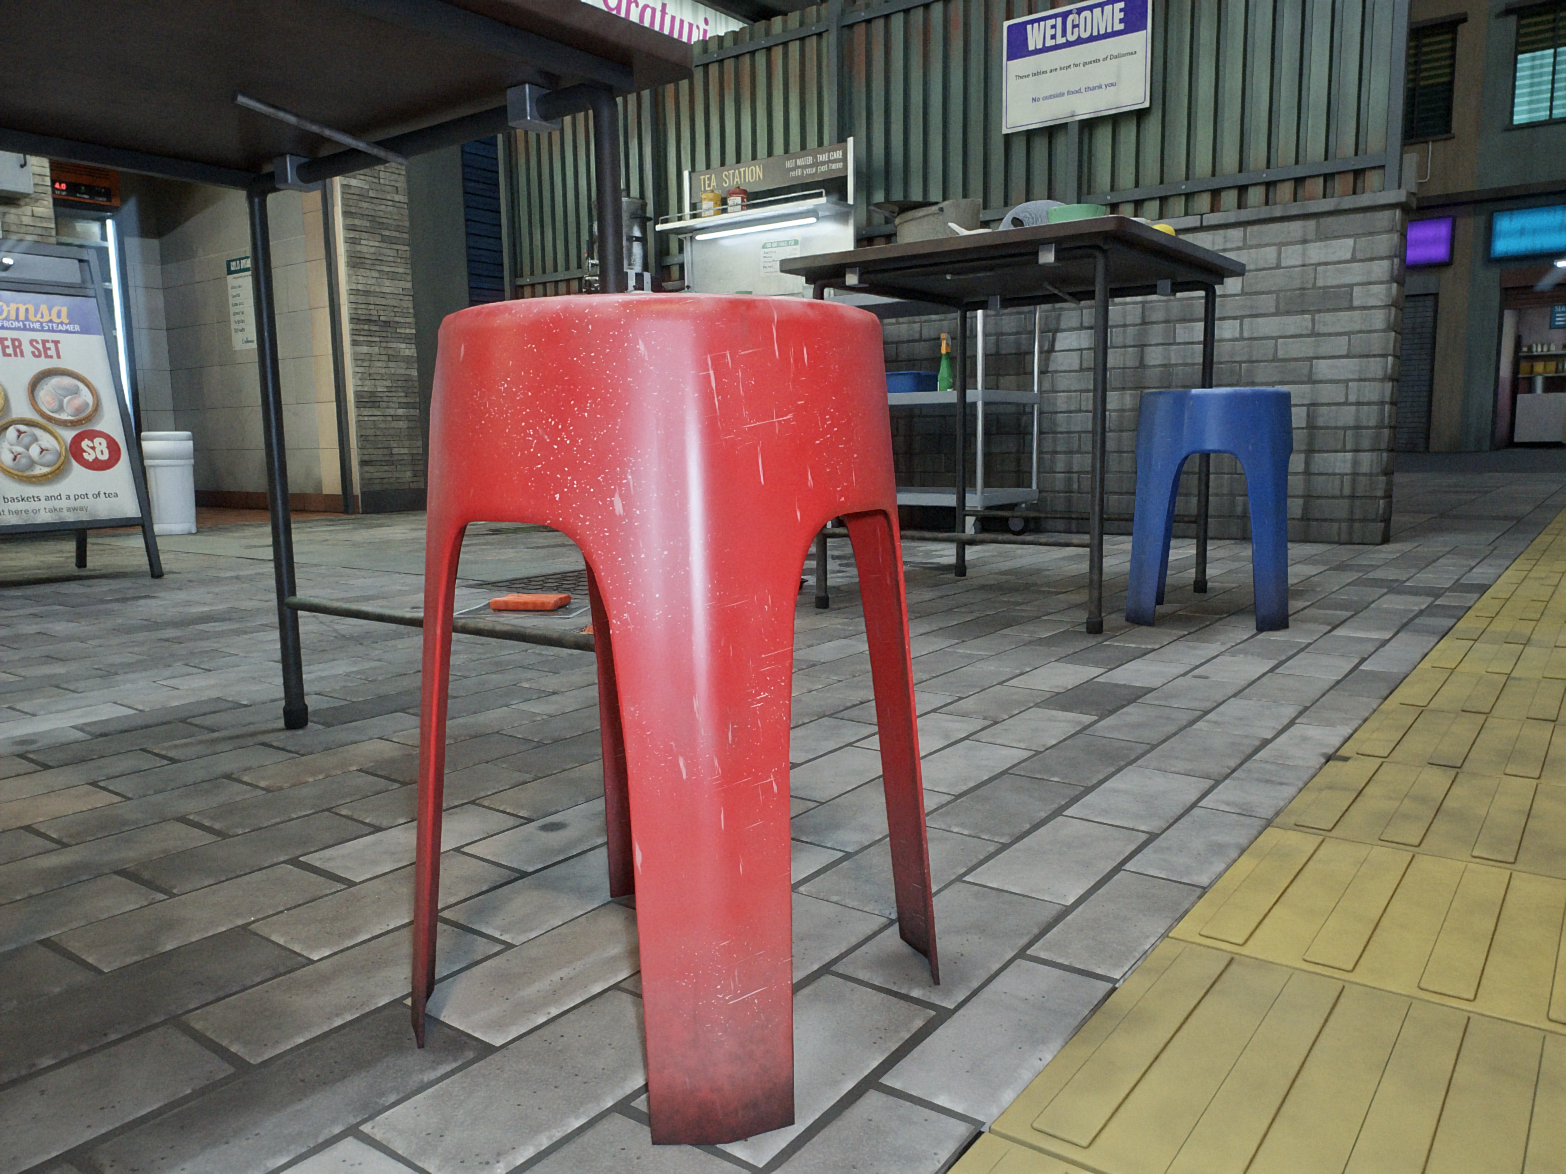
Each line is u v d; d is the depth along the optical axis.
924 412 4.601
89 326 3.282
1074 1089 0.662
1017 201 4.372
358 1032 0.742
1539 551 3.418
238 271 6.630
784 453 0.618
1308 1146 0.611
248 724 1.572
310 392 6.342
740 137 5.139
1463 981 0.783
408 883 0.991
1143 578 2.237
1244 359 3.845
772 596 0.617
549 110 1.108
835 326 0.641
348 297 6.023
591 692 1.731
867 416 0.667
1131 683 1.733
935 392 3.883
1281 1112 0.642
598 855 1.053
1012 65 4.256
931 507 4.634
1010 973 0.809
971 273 2.316
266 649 2.141
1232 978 0.800
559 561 3.607
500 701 1.677
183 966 0.838
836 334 0.642
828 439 0.637
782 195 5.015
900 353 4.632
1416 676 1.755
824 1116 0.646
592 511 0.601
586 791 1.242
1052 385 4.266
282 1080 0.687
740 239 4.965
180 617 2.550
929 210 2.315
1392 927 0.877
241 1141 0.627
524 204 5.999
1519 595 2.569
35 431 3.124
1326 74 3.692
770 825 0.621
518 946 0.863
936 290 2.767
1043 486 4.332
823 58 4.807
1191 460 3.990
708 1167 0.600
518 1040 0.734
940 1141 0.618
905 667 0.763
